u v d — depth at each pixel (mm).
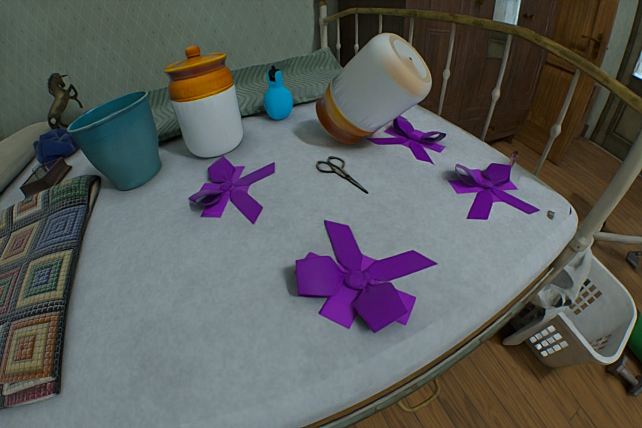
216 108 449
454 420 556
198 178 469
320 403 198
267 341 240
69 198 396
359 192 411
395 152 500
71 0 641
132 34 883
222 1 966
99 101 990
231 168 447
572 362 491
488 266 286
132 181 445
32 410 141
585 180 1370
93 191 454
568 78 1204
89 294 277
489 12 887
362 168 462
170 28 948
